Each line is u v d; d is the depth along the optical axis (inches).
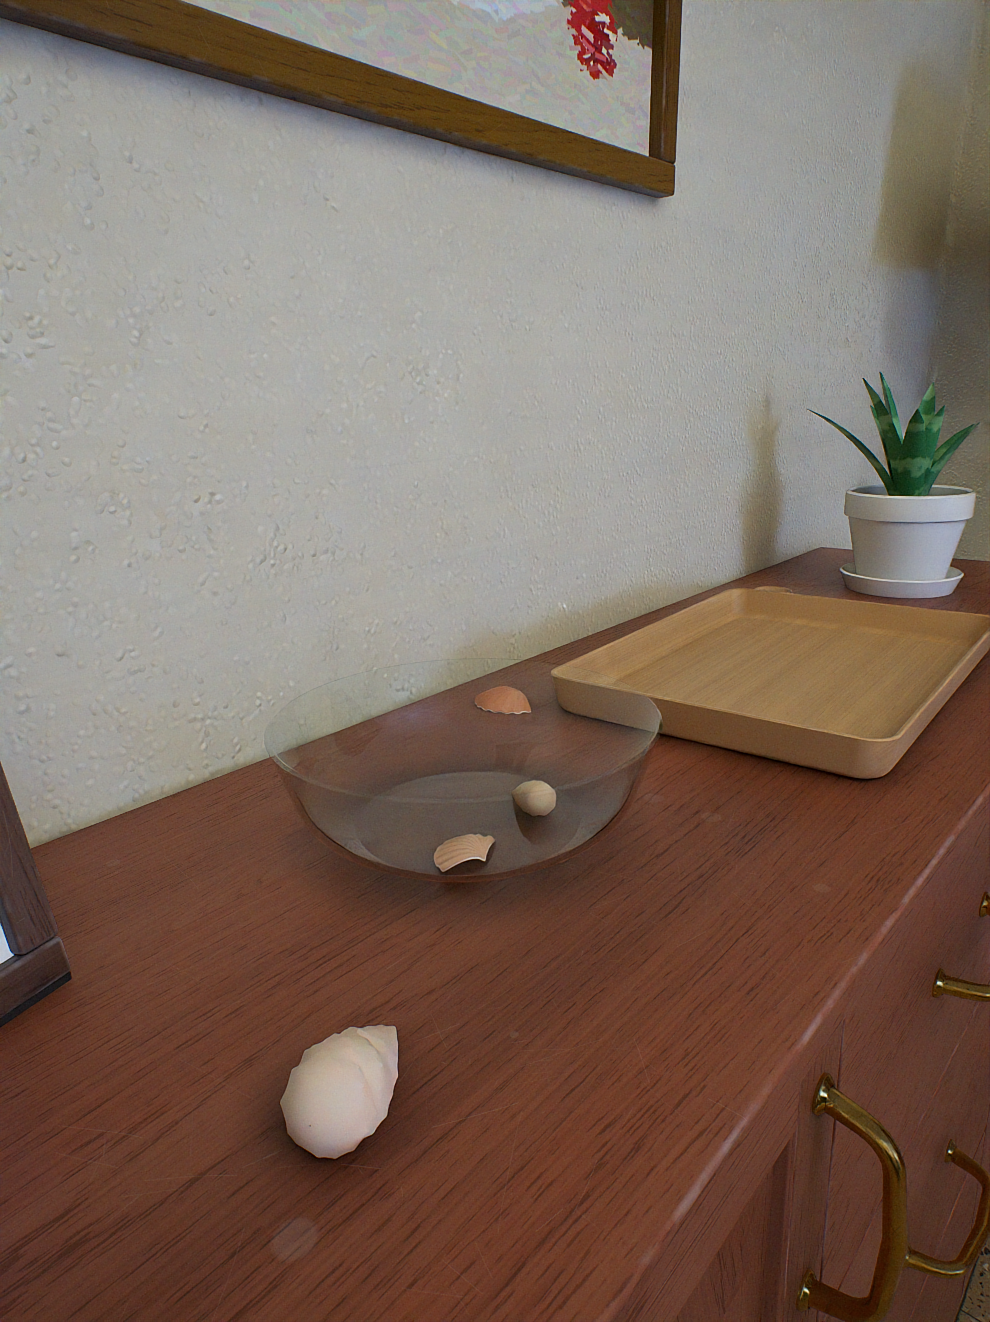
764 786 23.84
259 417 25.15
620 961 16.75
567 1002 15.68
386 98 25.65
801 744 24.49
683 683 31.78
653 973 16.39
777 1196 17.20
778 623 39.33
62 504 21.46
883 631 37.15
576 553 38.15
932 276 66.92
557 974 16.43
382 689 30.68
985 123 64.63
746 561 51.22
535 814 21.85
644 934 17.55
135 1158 12.80
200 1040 15.06
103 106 20.71
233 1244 11.47
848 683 31.27
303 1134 12.23
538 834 21.60
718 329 44.08
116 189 21.21
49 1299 10.90
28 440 20.65
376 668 30.29
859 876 19.41
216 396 24.04
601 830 21.71
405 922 18.18
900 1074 23.14
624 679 32.40
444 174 28.84
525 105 30.90
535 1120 13.20
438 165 28.59
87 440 21.65
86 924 18.50
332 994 16.08
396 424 29.09
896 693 30.14
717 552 48.24
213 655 25.34
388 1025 15.25
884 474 44.50
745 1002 15.57
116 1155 12.87
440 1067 14.28
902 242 60.99
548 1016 15.35
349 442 27.74
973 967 29.12
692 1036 14.80
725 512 48.13
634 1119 13.17
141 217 21.75
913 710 28.56
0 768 15.94
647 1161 12.47
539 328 33.73
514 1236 11.44
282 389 25.57
